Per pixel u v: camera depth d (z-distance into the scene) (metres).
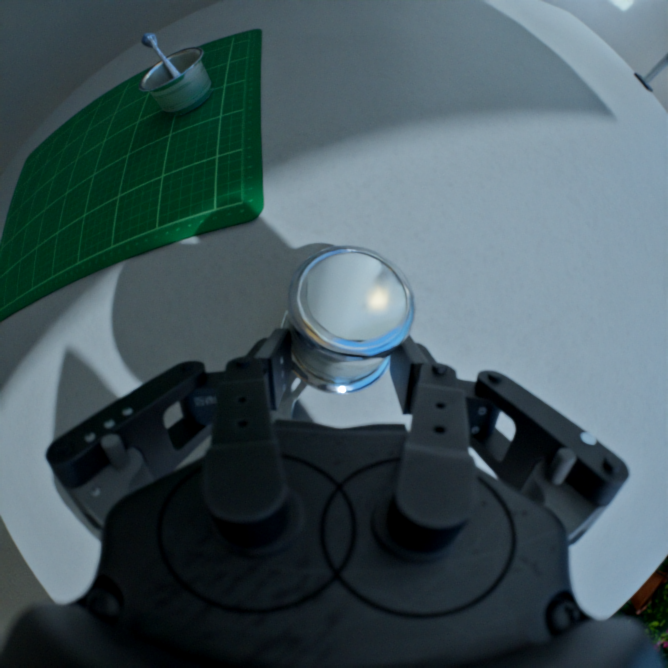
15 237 0.179
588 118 0.165
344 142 0.168
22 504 0.163
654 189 0.158
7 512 0.163
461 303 0.160
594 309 0.156
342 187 0.166
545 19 0.182
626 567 0.130
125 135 0.176
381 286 0.111
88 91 0.195
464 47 0.174
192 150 0.170
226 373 0.079
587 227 0.159
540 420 0.056
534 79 0.170
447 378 0.079
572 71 0.171
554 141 0.164
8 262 0.177
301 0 0.188
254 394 0.060
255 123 0.169
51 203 0.177
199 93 0.160
